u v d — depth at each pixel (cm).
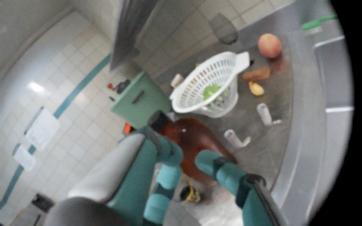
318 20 12.9
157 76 136.4
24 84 95.4
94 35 128.6
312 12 14.9
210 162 9.3
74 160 108.1
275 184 11.7
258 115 24.4
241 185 5.3
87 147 115.0
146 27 85.1
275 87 23.9
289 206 7.4
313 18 15.8
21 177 79.8
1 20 50.8
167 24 71.6
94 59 126.6
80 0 100.0
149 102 62.7
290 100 18.1
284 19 25.7
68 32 117.4
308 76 16.0
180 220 84.8
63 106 110.8
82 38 123.2
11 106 87.0
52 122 104.5
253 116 25.6
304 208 5.1
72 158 107.7
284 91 20.7
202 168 9.9
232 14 42.0
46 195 88.0
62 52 114.2
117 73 134.3
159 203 7.8
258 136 21.0
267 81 27.5
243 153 21.6
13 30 70.9
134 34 82.0
